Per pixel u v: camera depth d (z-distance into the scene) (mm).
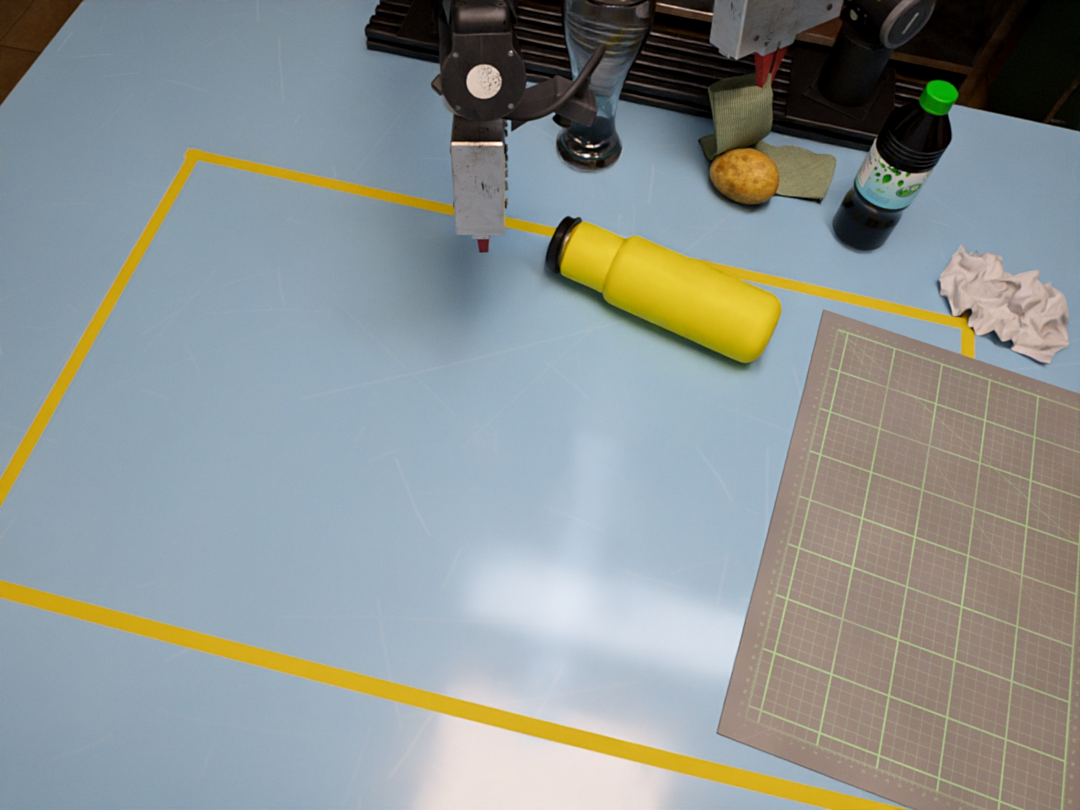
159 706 655
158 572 706
